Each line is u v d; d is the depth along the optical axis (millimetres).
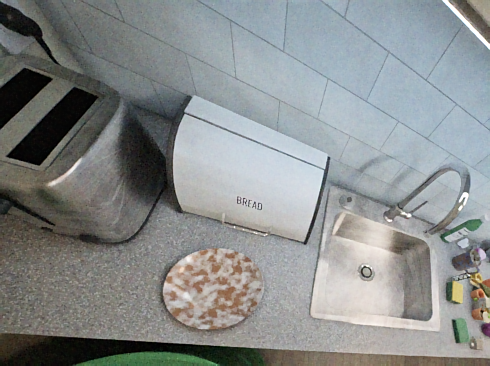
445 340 762
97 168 312
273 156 468
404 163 626
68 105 308
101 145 312
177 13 349
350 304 812
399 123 509
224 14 347
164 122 531
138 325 401
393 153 595
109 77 451
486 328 852
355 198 757
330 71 416
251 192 466
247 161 444
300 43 377
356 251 897
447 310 812
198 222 502
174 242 468
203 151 412
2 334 407
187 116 402
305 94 461
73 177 286
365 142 568
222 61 411
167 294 423
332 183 731
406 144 564
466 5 173
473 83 416
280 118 519
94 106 314
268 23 354
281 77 432
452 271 896
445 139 540
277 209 501
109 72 441
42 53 369
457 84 420
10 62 283
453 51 371
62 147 283
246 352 917
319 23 350
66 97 303
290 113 505
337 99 467
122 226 391
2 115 278
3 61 279
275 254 567
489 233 970
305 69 416
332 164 652
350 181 719
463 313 851
